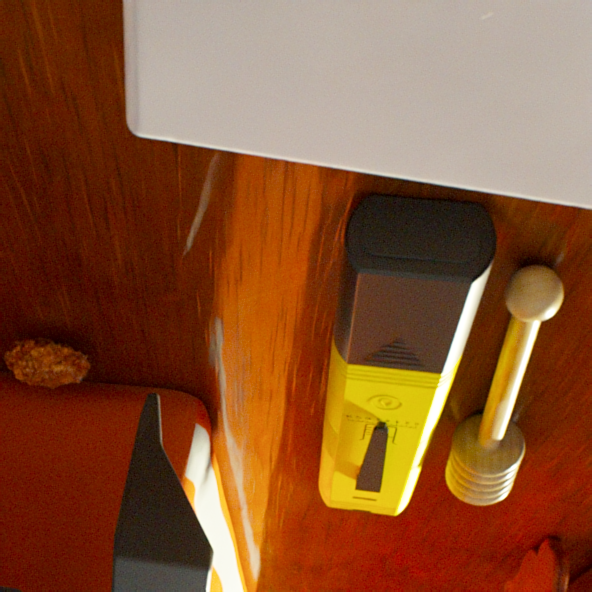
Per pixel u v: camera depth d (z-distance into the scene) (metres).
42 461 0.332
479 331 0.265
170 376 0.325
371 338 0.237
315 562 0.503
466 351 0.276
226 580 0.469
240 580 0.522
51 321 0.303
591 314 0.248
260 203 0.229
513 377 0.261
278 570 0.530
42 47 0.194
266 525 0.459
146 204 0.237
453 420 0.319
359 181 0.215
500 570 0.460
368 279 0.214
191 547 0.223
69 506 0.324
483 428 0.293
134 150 0.219
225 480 0.411
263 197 0.226
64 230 0.254
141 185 0.230
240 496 0.427
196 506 0.357
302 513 0.434
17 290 0.289
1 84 0.206
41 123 0.216
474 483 0.312
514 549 0.429
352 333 0.236
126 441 0.328
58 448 0.333
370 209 0.216
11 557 0.321
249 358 0.303
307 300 0.265
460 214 0.213
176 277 0.266
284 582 0.552
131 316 0.291
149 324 0.294
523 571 0.428
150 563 0.218
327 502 0.351
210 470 0.365
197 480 0.335
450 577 0.486
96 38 0.189
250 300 0.271
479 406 0.306
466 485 0.313
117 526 0.228
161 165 0.222
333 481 0.329
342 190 0.219
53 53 0.195
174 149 0.216
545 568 0.403
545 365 0.275
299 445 0.361
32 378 0.311
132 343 0.308
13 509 0.328
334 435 0.297
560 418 0.304
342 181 0.216
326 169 0.213
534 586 0.412
